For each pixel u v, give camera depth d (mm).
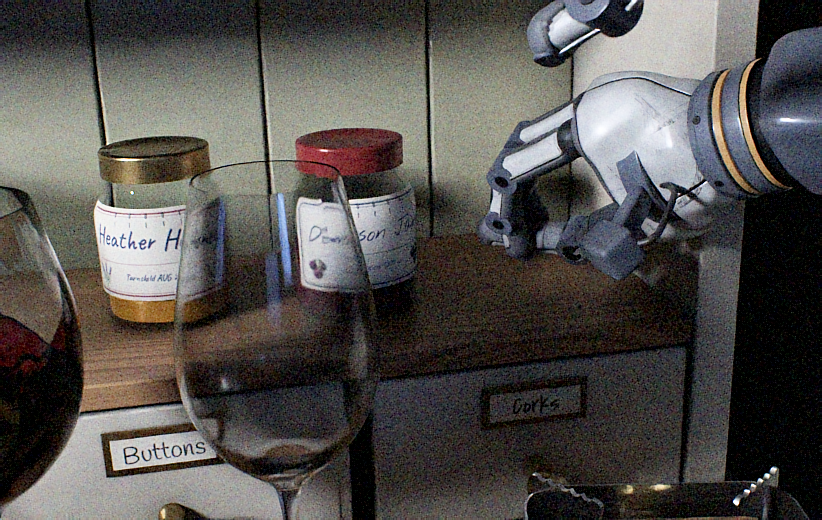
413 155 677
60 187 636
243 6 626
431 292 589
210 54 631
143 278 531
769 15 665
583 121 470
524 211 567
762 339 712
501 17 661
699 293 532
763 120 412
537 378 530
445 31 656
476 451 536
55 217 641
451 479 538
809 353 655
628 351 539
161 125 638
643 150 457
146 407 493
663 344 539
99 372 496
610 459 555
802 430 672
